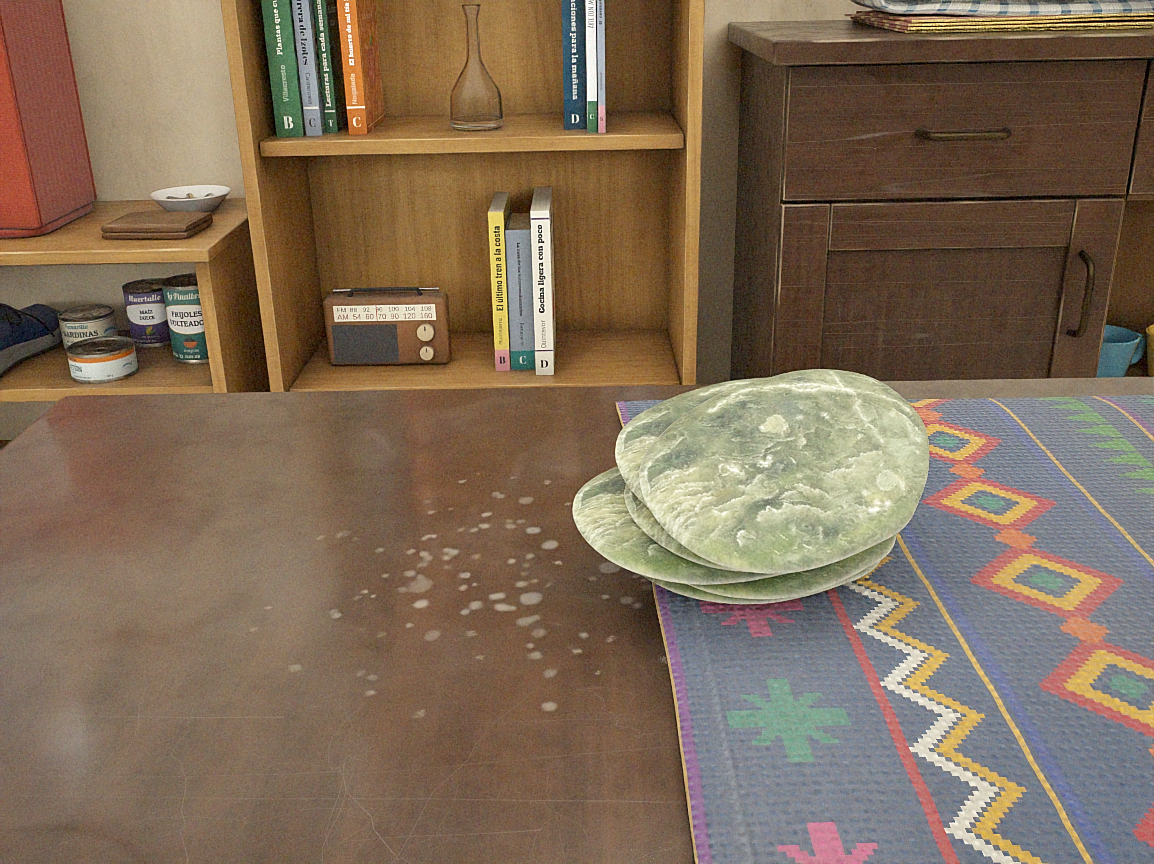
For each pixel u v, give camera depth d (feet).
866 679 0.992
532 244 4.859
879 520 1.050
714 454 1.080
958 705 0.959
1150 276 5.577
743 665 1.013
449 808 0.863
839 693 0.973
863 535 1.038
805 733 0.923
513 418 1.600
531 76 5.239
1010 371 4.494
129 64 5.254
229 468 1.458
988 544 1.221
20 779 0.903
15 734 0.957
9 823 0.857
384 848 0.825
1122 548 1.207
